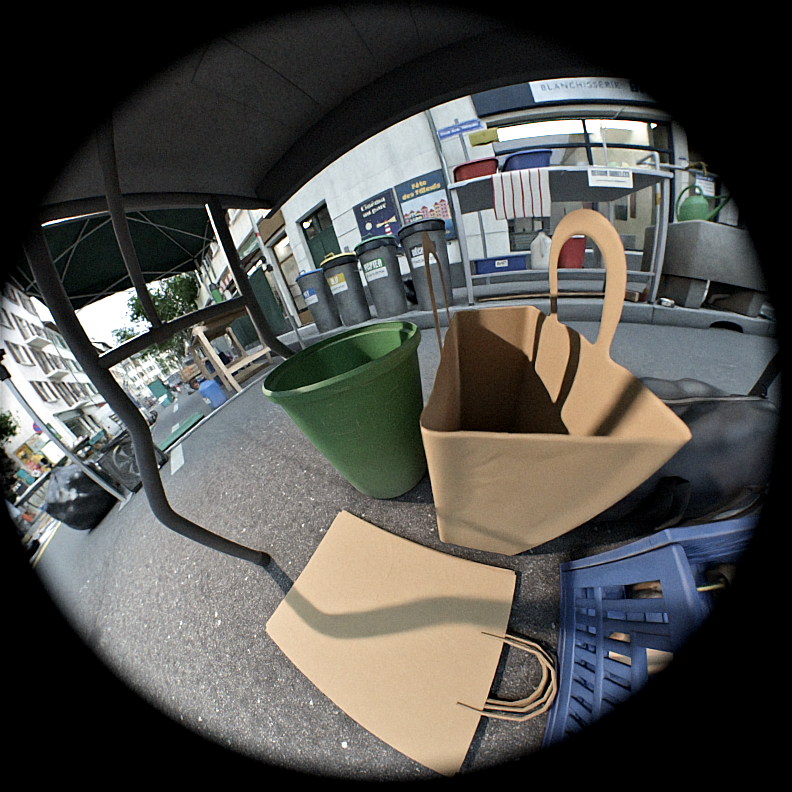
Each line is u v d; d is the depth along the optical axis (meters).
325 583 0.188
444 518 0.136
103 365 0.072
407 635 0.115
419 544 0.226
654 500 0.077
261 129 0.089
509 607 0.111
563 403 0.134
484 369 0.299
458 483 0.090
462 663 0.073
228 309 0.207
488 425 0.371
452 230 2.371
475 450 0.069
